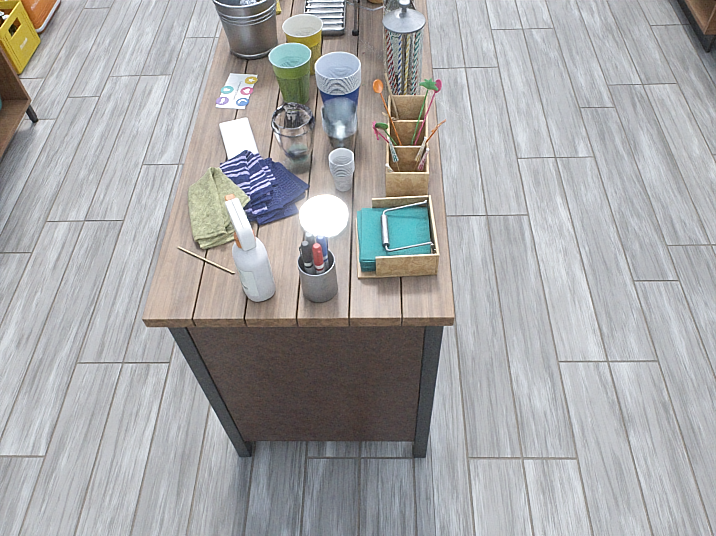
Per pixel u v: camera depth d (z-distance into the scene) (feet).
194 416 5.882
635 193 7.395
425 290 3.671
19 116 8.169
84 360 6.305
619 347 6.143
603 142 7.959
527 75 8.877
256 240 3.438
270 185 4.081
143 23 10.144
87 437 5.797
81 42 9.879
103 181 7.901
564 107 8.414
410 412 4.779
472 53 9.260
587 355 6.104
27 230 7.437
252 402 4.684
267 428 5.091
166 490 5.464
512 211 7.302
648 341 6.171
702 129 8.031
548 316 6.404
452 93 8.697
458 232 7.138
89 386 6.122
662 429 5.615
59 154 8.254
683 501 5.226
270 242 3.949
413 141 4.345
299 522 5.252
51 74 9.379
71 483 5.537
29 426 5.889
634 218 7.157
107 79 9.251
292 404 4.700
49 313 6.689
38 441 5.793
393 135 4.311
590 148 7.902
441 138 8.133
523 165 7.764
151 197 7.690
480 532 5.144
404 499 5.332
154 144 8.299
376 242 3.740
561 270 6.748
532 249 6.942
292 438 5.258
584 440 5.583
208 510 5.345
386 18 4.130
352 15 5.529
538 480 5.384
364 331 3.811
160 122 8.575
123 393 6.060
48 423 5.899
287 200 4.109
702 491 5.270
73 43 9.871
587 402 5.804
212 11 10.283
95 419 5.905
